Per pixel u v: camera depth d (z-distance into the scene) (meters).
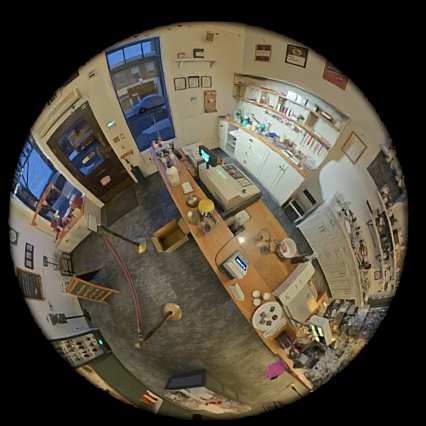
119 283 1.415
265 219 0.870
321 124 0.671
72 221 1.230
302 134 1.084
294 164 1.193
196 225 0.663
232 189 0.677
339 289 0.908
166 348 0.989
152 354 0.880
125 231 1.793
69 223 1.213
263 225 0.850
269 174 1.749
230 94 1.396
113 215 1.922
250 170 2.127
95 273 1.209
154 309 1.297
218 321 1.249
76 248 1.583
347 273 0.766
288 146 1.401
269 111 1.276
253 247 0.785
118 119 0.940
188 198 0.685
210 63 0.622
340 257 0.930
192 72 0.756
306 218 1.595
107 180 1.652
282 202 1.787
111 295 1.300
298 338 0.319
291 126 1.139
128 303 1.289
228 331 1.169
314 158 1.152
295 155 1.299
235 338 1.104
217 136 2.352
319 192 1.377
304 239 1.701
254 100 1.268
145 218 1.892
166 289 1.442
